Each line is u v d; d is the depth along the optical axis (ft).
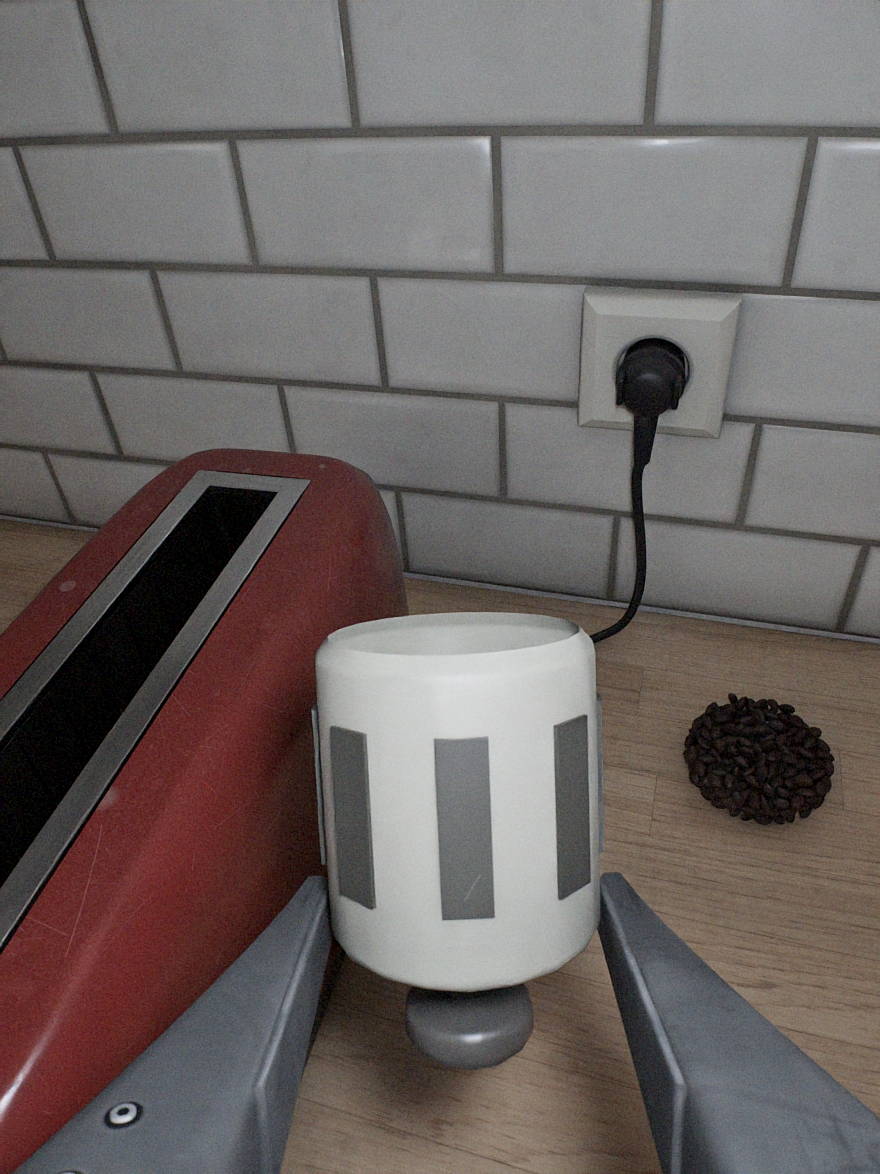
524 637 0.541
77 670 1.033
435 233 1.496
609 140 1.318
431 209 1.470
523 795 0.408
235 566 1.128
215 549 1.338
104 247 1.718
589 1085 1.147
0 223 1.755
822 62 1.166
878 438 1.493
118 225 1.675
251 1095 0.321
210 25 1.378
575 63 1.261
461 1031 0.463
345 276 1.608
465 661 0.402
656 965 0.398
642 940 0.422
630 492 1.719
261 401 1.853
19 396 2.065
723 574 1.779
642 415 1.452
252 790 0.919
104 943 0.731
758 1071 0.317
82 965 0.713
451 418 1.734
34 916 0.747
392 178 1.456
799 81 1.189
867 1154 0.272
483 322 1.578
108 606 1.082
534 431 1.695
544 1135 1.102
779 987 1.229
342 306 1.645
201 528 1.288
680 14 1.181
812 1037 1.171
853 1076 1.126
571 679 0.423
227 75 1.424
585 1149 1.086
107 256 1.731
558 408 1.651
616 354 1.487
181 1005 0.792
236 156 1.519
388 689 0.405
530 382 1.628
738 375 1.496
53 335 1.908
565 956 0.430
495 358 1.618
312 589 1.102
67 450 2.146
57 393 2.020
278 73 1.397
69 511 2.297
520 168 1.383
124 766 0.876
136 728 0.913
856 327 1.382
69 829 0.816
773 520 1.661
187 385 1.887
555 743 0.414
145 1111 0.304
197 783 0.863
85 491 2.216
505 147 1.371
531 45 1.263
